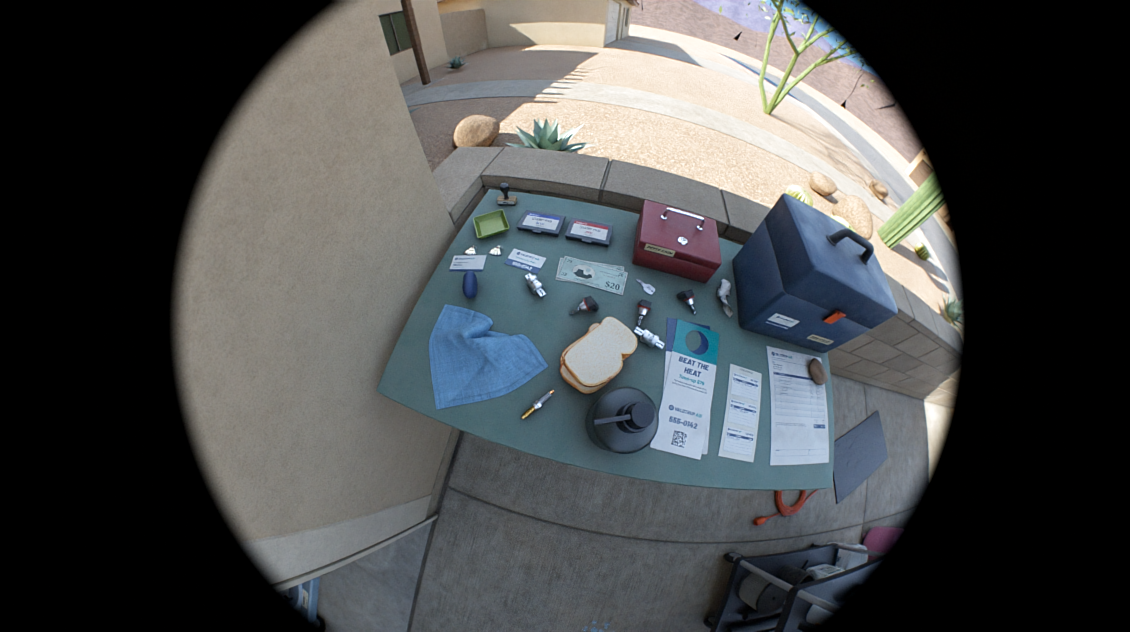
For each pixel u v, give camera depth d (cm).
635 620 67.0
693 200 68.6
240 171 13.1
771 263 43.2
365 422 47.7
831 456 38.0
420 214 53.3
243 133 11.2
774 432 42.0
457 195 67.6
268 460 22.0
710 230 55.4
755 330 51.4
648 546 84.9
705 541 84.0
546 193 75.4
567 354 44.1
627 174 72.9
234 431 16.6
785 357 49.6
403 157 41.4
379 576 69.5
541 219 64.3
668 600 71.1
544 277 57.8
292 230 24.1
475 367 48.2
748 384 46.9
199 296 11.7
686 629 61.7
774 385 46.6
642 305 51.1
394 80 29.6
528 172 72.5
